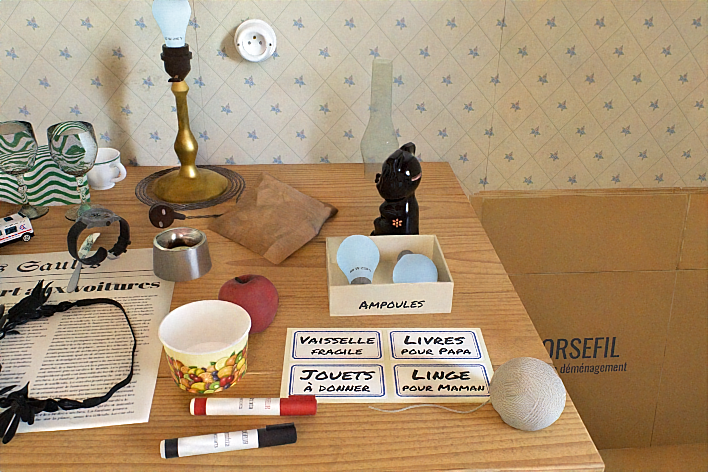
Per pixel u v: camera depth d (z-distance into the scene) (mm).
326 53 1205
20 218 985
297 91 1233
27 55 1171
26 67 1180
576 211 1345
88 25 1155
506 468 633
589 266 1383
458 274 933
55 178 1114
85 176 1119
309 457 641
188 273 905
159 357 767
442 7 1182
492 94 1261
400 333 810
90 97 1212
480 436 667
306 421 682
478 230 1048
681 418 1509
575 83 1263
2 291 881
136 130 1246
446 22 1194
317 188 1177
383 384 730
